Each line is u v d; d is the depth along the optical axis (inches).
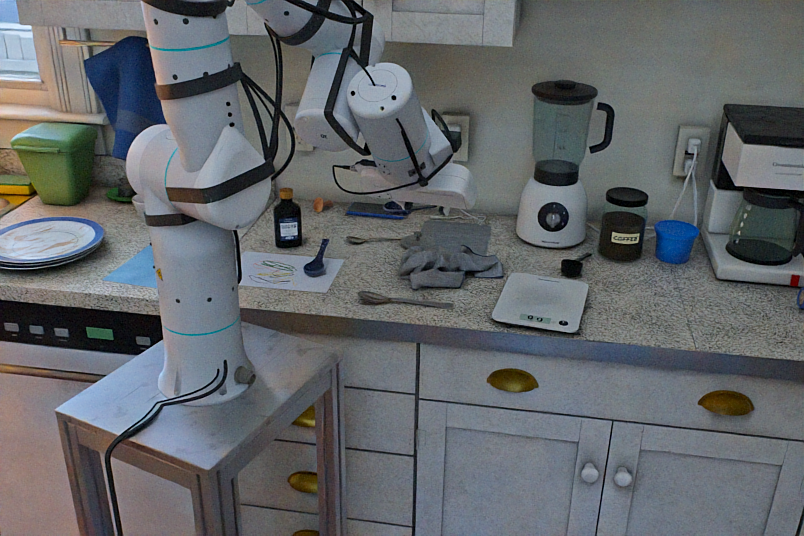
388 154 49.33
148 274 71.08
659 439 65.47
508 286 68.33
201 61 41.68
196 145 43.68
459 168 53.48
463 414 67.68
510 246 77.38
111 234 78.83
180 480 47.90
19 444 77.84
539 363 64.42
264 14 46.61
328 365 56.37
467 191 53.55
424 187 54.06
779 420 62.91
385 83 46.66
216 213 44.59
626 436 65.87
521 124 80.58
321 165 86.02
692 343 61.74
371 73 47.29
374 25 51.15
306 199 87.96
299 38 47.51
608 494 68.55
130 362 56.18
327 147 50.43
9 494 80.93
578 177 81.83
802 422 62.65
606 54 76.45
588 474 66.42
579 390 64.83
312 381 54.82
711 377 62.37
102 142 88.62
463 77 79.62
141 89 74.65
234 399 52.40
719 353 60.48
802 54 73.57
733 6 72.89
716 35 74.13
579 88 72.95
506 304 65.47
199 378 51.53
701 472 66.46
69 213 83.49
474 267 71.31
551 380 64.88
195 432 49.29
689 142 76.30
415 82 80.63
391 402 68.40
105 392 52.94
